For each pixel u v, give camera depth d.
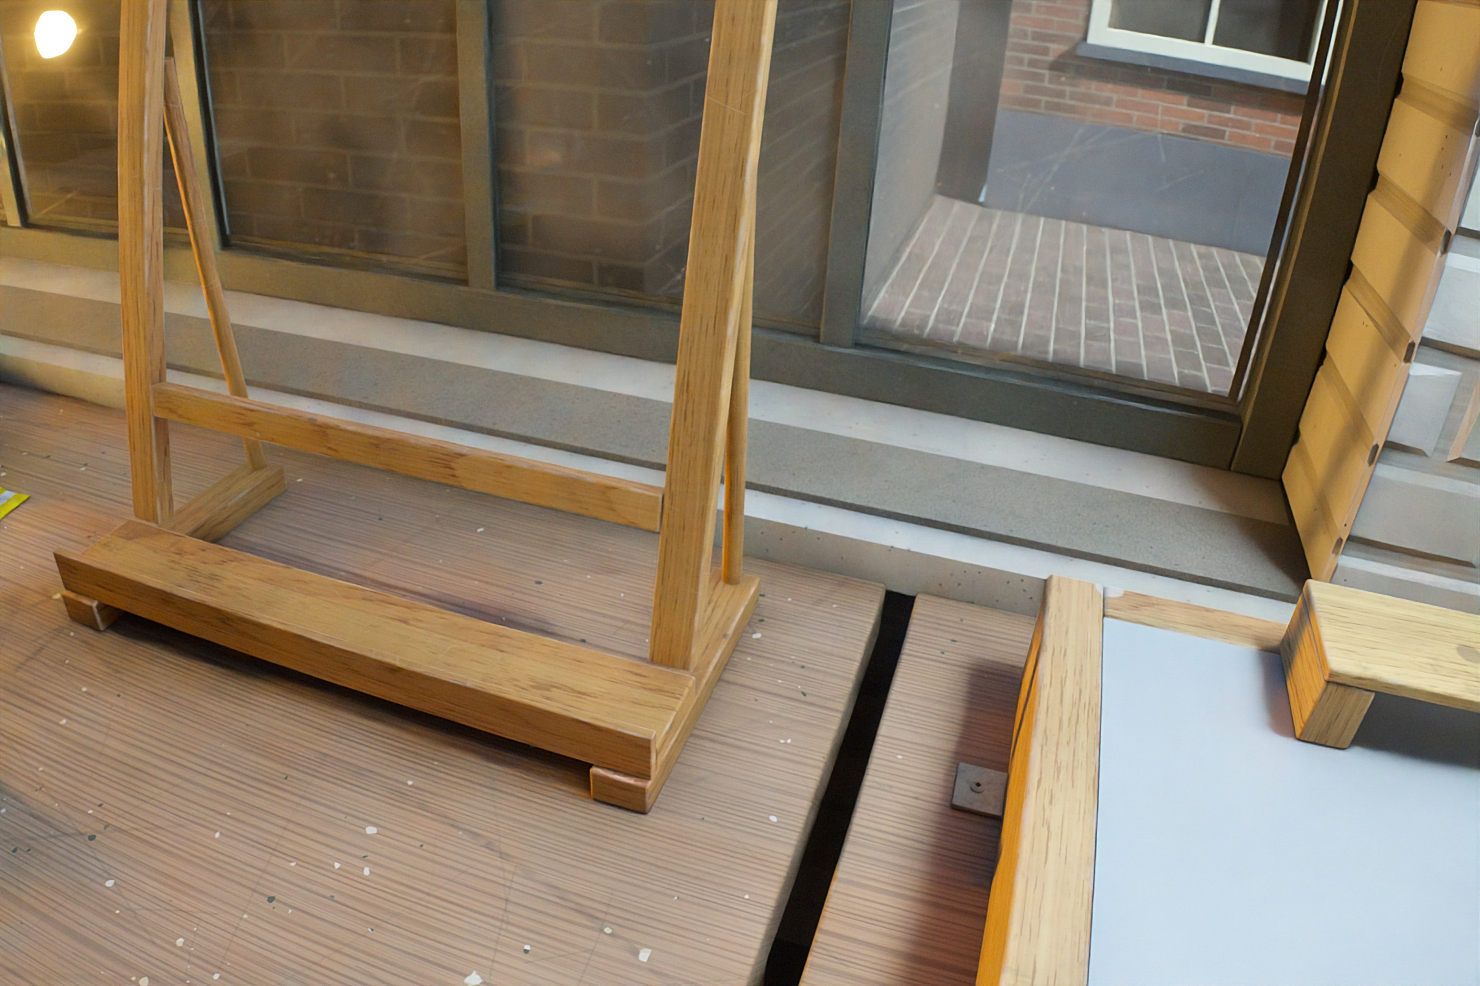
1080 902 0.349
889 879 0.446
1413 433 0.517
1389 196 0.568
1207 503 0.683
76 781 0.454
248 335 0.844
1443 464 0.521
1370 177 0.594
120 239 0.537
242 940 0.392
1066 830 0.378
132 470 0.582
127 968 0.372
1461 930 0.335
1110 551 0.624
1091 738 0.423
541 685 0.493
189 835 0.436
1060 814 0.385
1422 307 0.487
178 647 0.547
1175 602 0.512
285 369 0.787
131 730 0.488
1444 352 0.494
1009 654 0.589
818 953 0.411
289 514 0.672
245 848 0.433
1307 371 0.665
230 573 0.553
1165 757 0.416
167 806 0.449
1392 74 0.560
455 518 0.681
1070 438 0.746
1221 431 0.706
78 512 0.657
